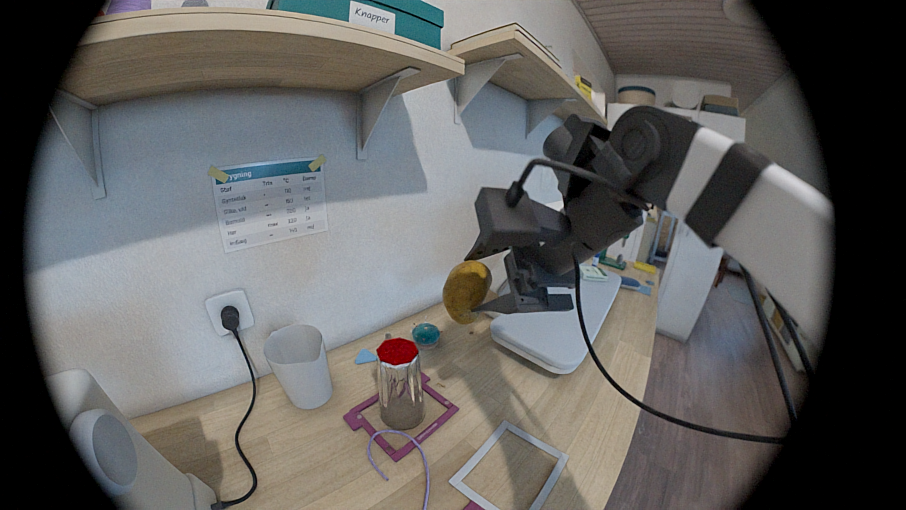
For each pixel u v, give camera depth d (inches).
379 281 24.28
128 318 9.60
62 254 5.65
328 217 19.13
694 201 3.58
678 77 55.26
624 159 5.13
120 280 9.04
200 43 5.64
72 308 6.31
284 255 17.41
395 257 24.84
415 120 21.90
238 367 16.22
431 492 10.52
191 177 11.48
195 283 13.05
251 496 8.36
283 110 14.34
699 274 54.36
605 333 23.67
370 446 13.34
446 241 29.23
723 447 23.77
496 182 32.90
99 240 7.66
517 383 18.65
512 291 9.31
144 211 9.70
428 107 22.39
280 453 11.66
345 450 12.83
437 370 20.46
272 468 10.51
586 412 14.86
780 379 2.14
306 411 15.33
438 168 25.43
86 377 3.14
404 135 21.63
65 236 5.73
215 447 10.51
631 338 22.18
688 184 3.65
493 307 10.33
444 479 11.33
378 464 12.14
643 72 63.81
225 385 15.52
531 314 23.40
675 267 60.92
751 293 3.39
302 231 17.91
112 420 3.07
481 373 20.01
